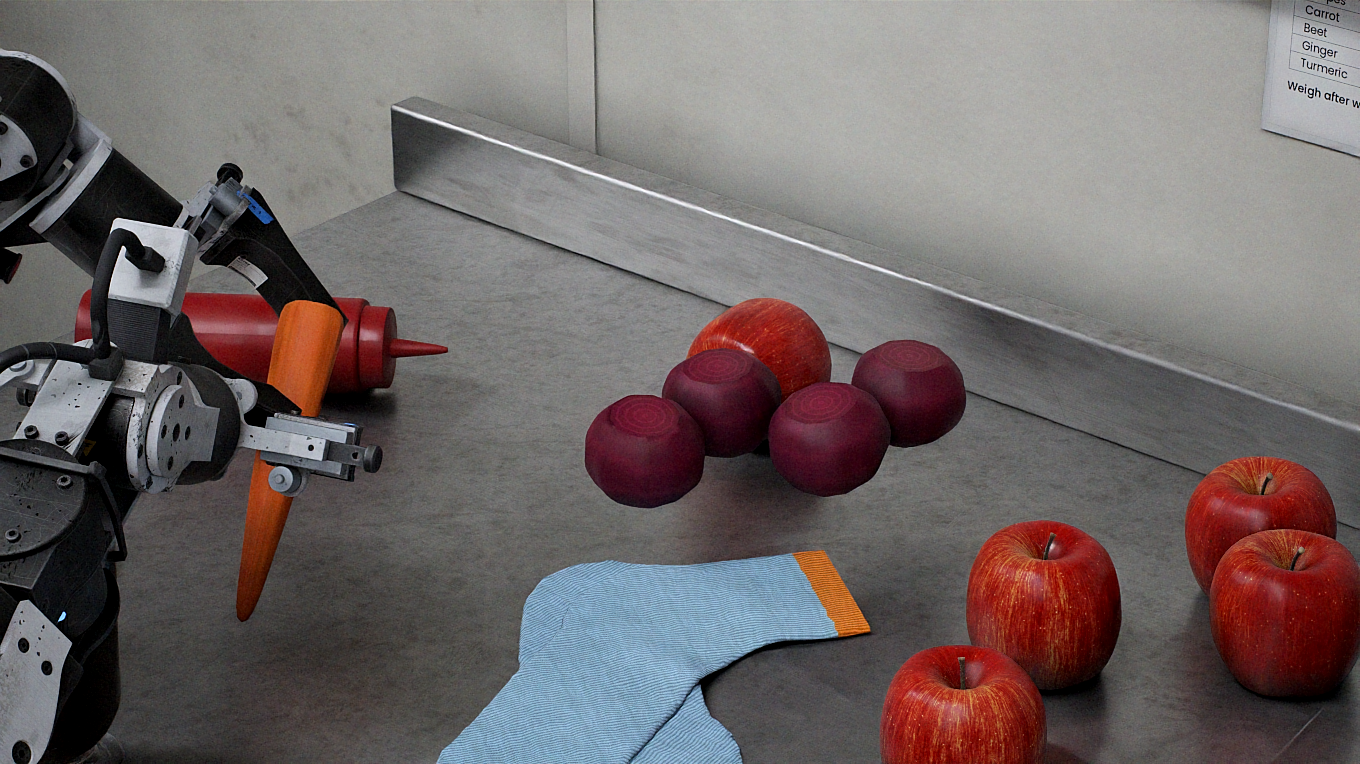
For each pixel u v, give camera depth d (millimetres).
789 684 1588
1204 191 1776
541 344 1925
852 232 1955
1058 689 1582
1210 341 1809
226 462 1505
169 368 1410
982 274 1900
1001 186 1868
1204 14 1736
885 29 1883
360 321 1842
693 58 1990
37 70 1600
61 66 2411
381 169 2216
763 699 1576
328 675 1597
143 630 1636
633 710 1553
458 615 1648
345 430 1519
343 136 2230
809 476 1645
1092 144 1815
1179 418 1771
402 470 1786
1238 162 1755
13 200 1618
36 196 1603
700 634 1619
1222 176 1765
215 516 1741
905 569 1687
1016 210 1867
